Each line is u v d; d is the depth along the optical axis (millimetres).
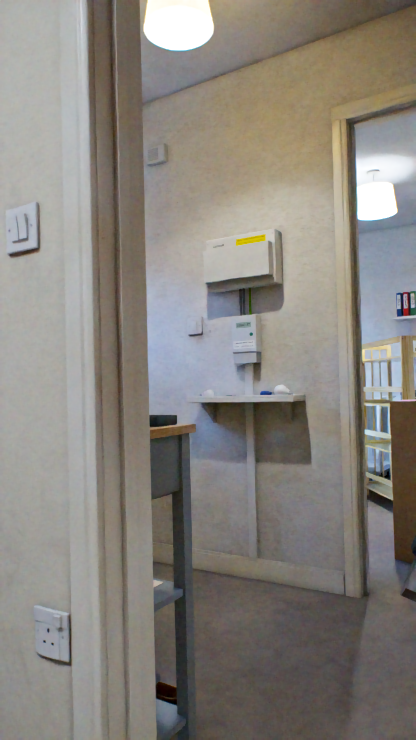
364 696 1605
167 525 2889
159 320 2922
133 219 1056
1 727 1104
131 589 999
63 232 1020
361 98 2367
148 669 1050
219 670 1773
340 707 1553
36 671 1052
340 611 2212
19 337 1082
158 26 2028
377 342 4075
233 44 2486
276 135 2574
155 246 2938
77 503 972
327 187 2444
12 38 1096
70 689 1006
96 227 974
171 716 1375
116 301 1008
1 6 1114
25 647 1069
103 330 976
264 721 1497
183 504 1378
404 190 4422
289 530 2531
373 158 3780
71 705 1004
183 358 2841
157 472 1307
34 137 1062
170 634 2043
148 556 1061
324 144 2452
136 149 1070
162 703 1433
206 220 2772
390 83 2304
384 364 5495
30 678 1061
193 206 2813
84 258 967
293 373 2525
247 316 2587
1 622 1106
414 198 4620
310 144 2487
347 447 2373
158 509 2920
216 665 1806
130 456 1008
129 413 1010
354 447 2358
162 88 2835
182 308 2846
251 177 2641
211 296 2755
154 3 1865
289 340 2536
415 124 3299
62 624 1004
